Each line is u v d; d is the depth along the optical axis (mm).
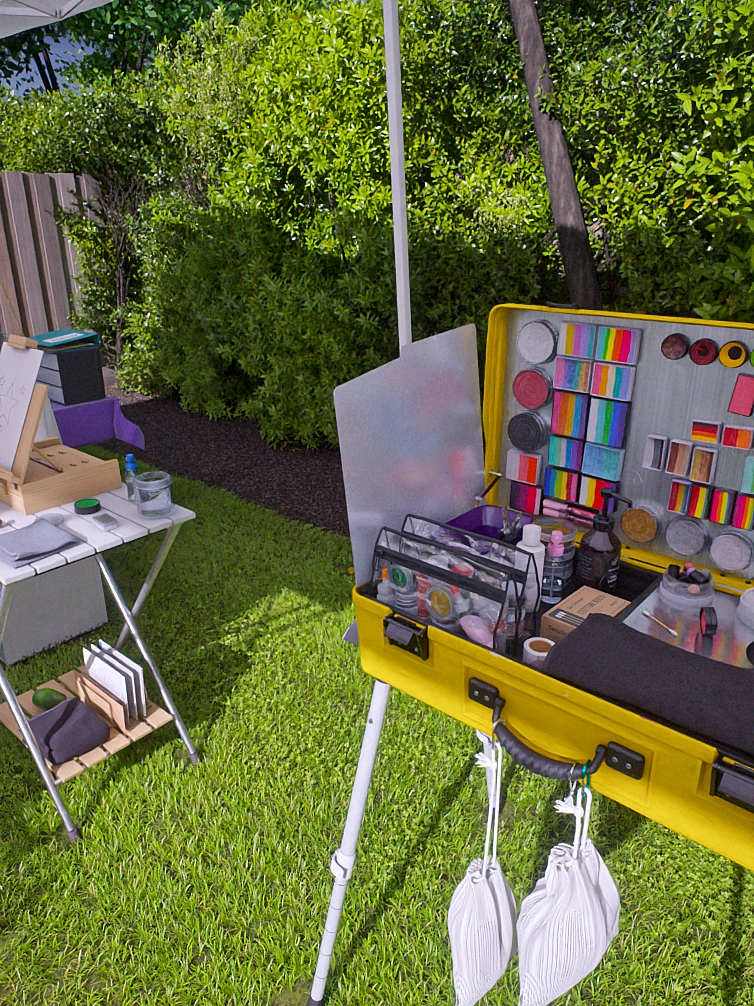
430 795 1830
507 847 1675
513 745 932
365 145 3799
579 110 3226
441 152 3665
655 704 829
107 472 1812
